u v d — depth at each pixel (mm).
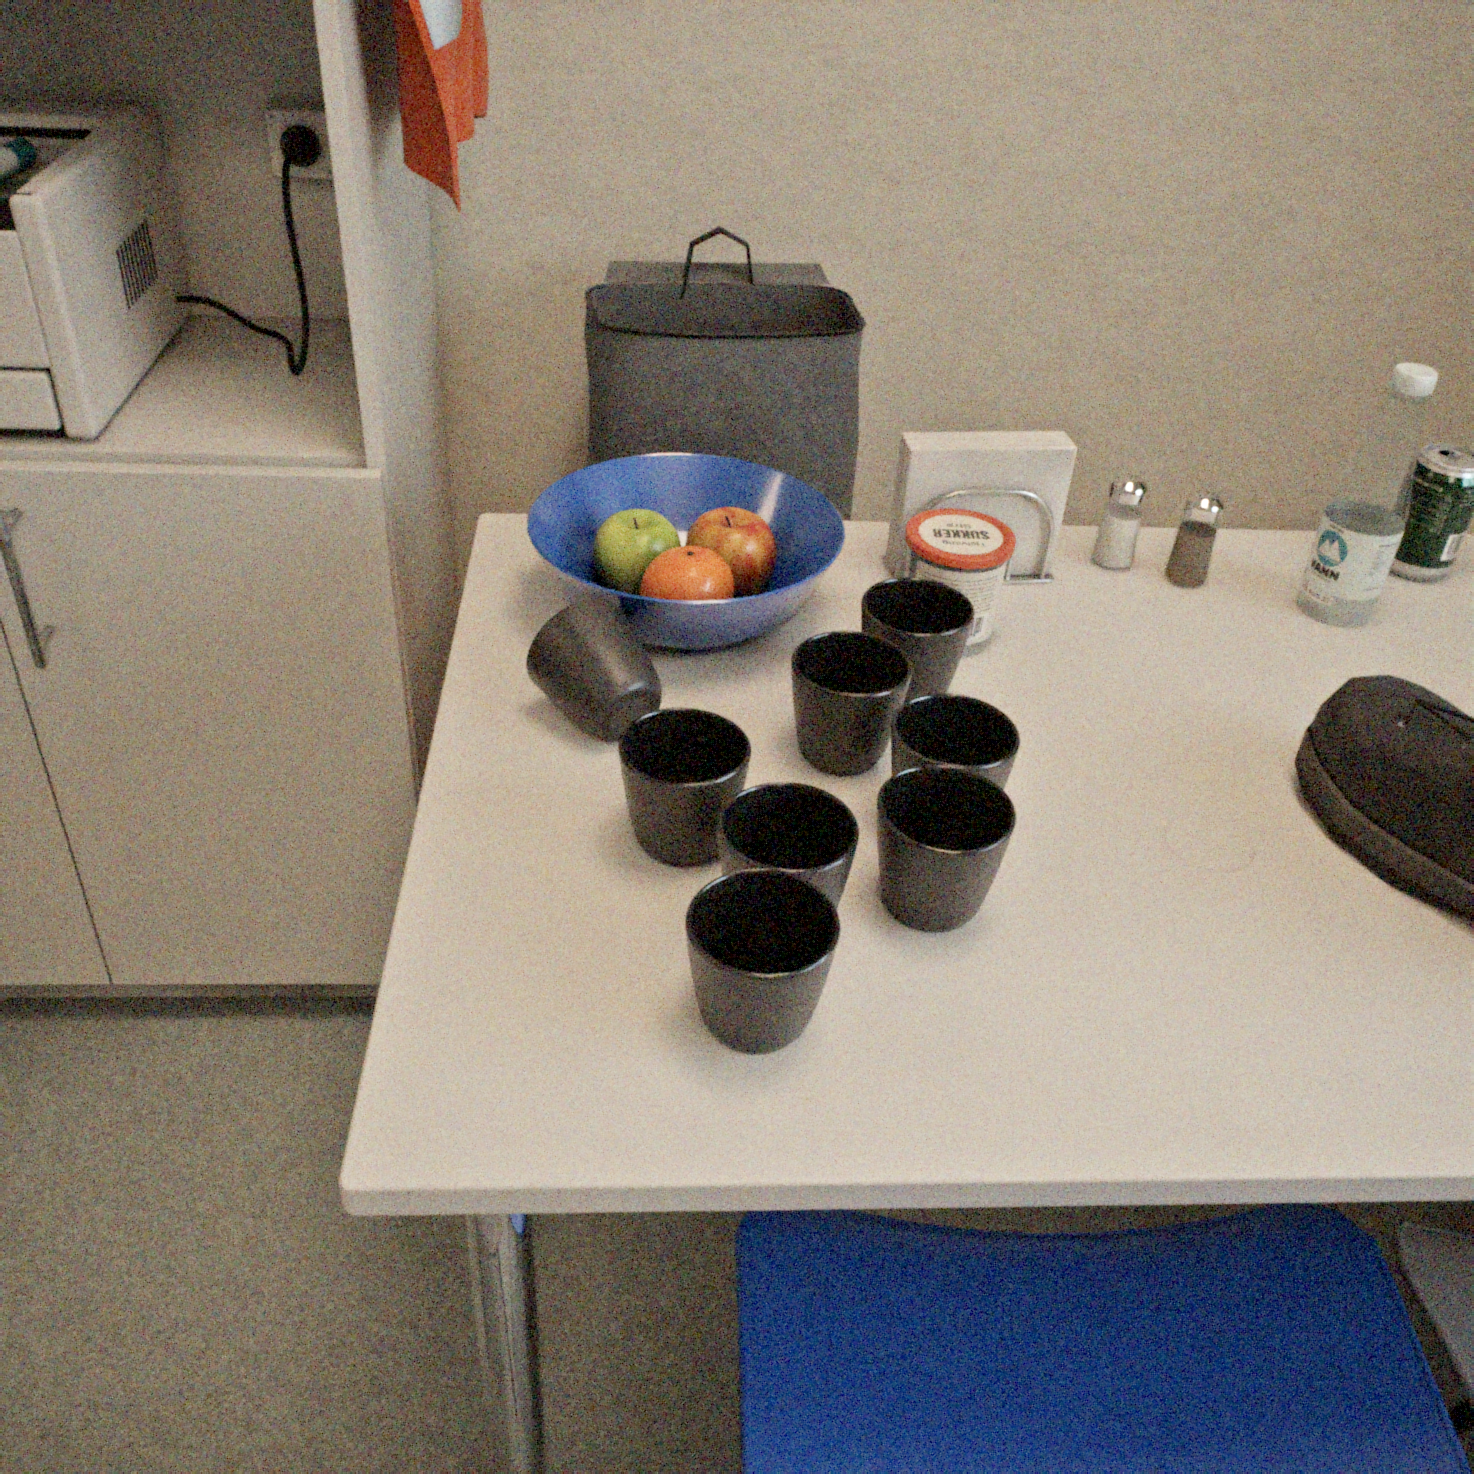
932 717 960
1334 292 1682
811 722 977
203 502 1313
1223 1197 753
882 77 1514
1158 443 1788
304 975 1687
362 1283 1462
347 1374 1382
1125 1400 931
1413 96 1553
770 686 1100
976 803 888
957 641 1032
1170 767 1039
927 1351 945
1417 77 1542
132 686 1430
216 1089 1655
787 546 1211
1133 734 1072
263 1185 1552
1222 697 1120
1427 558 1272
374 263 1256
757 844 880
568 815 959
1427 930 908
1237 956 880
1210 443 1792
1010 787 1010
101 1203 1523
